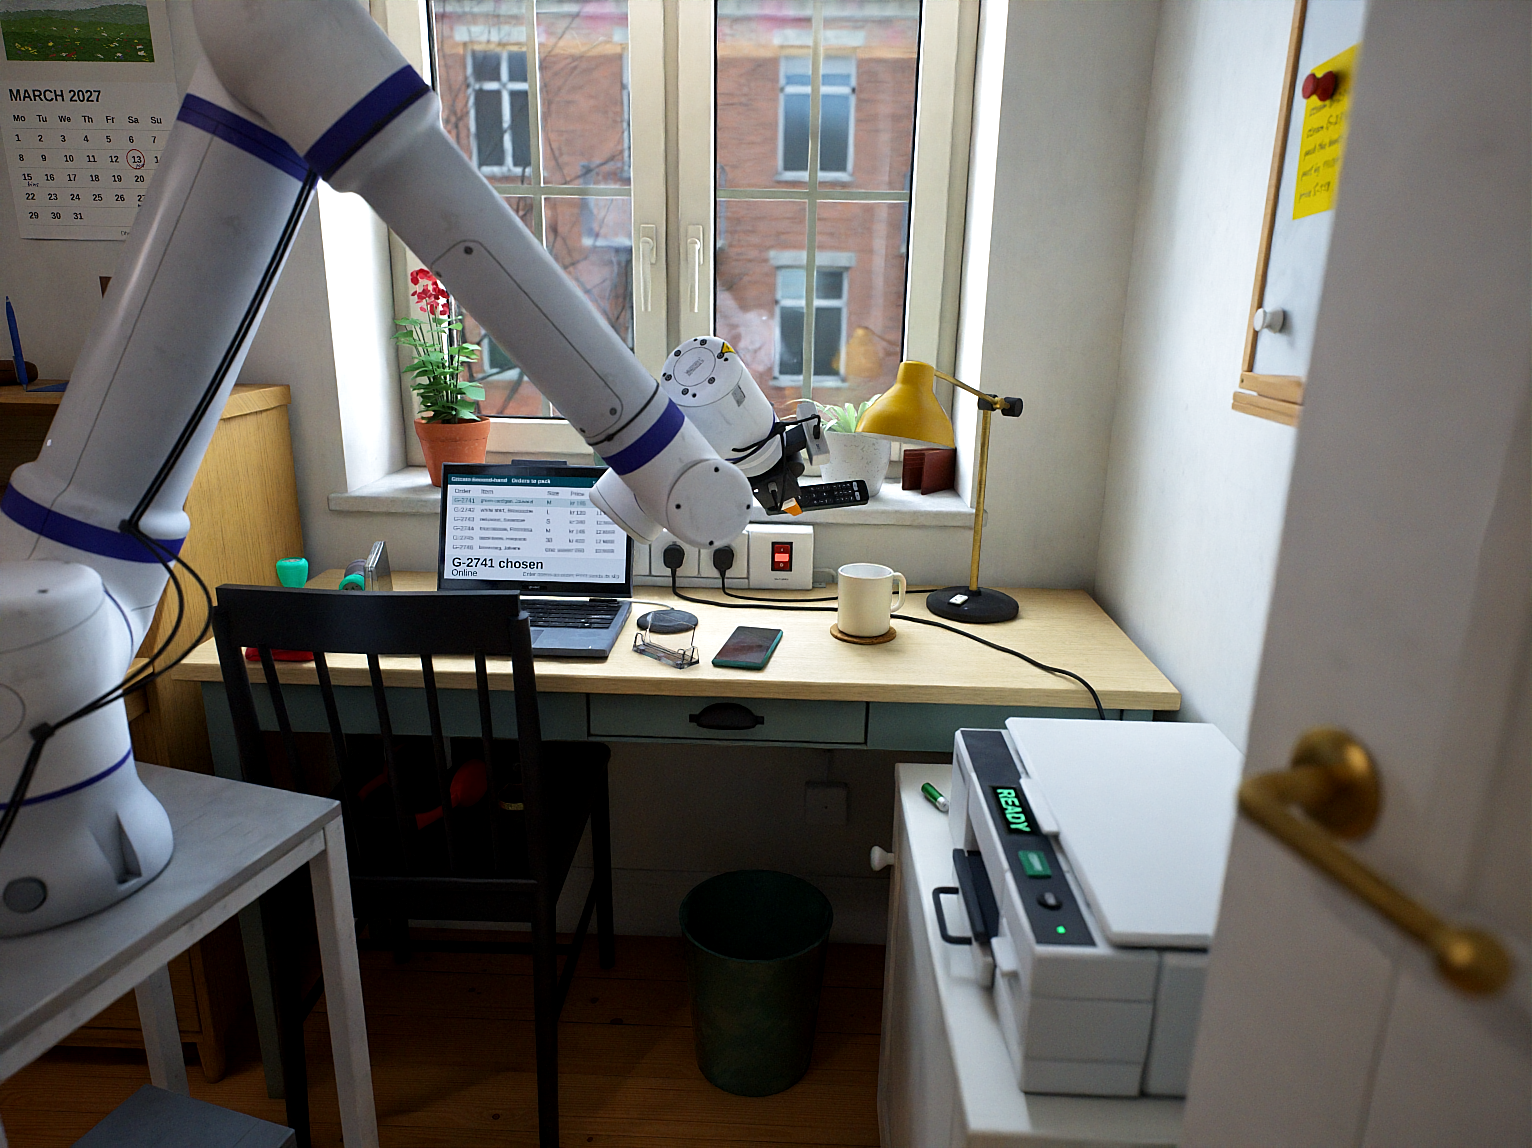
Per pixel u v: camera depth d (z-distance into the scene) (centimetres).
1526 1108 37.4
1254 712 50.8
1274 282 109.4
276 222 97.2
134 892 90.0
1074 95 155.4
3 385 160.2
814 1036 172.3
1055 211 160.2
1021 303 164.2
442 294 172.8
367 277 182.6
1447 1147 40.9
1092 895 78.8
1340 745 44.6
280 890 138.0
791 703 135.3
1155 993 75.1
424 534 178.7
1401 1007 42.8
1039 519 174.1
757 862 194.7
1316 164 100.8
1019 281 163.3
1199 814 91.0
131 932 84.6
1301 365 103.0
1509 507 37.0
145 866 90.9
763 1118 155.1
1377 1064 44.2
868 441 175.5
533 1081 161.4
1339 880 38.1
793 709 135.6
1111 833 87.5
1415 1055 42.2
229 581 154.8
